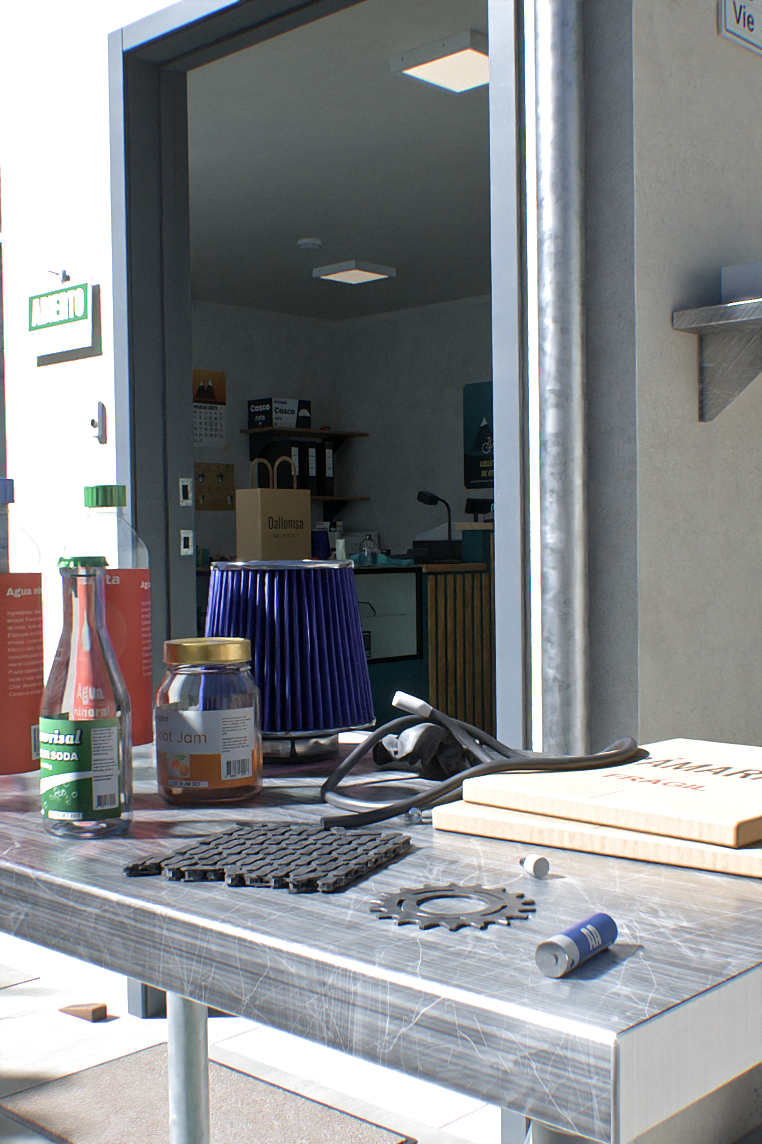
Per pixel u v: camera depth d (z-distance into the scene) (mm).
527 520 2162
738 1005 526
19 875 724
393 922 608
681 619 2115
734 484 2232
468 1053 509
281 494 5507
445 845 763
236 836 768
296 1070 2607
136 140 2859
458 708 5955
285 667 1014
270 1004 587
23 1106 2437
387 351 8197
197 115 4376
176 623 2939
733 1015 523
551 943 526
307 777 994
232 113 4361
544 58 2005
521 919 610
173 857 714
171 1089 1353
